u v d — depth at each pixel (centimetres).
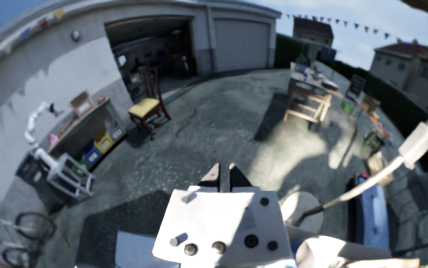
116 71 142.6
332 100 220.5
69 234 49.9
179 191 7.8
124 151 154.0
